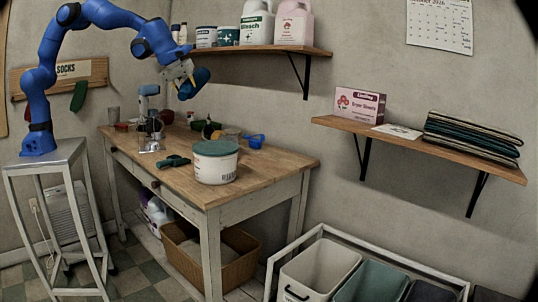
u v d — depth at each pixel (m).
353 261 1.081
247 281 1.334
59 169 0.863
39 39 1.125
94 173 1.715
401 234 0.966
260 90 1.339
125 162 1.290
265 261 1.586
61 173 1.508
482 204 0.707
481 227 0.714
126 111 1.797
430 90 0.789
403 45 0.816
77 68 1.400
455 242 0.798
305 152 1.230
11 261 1.202
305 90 1.155
